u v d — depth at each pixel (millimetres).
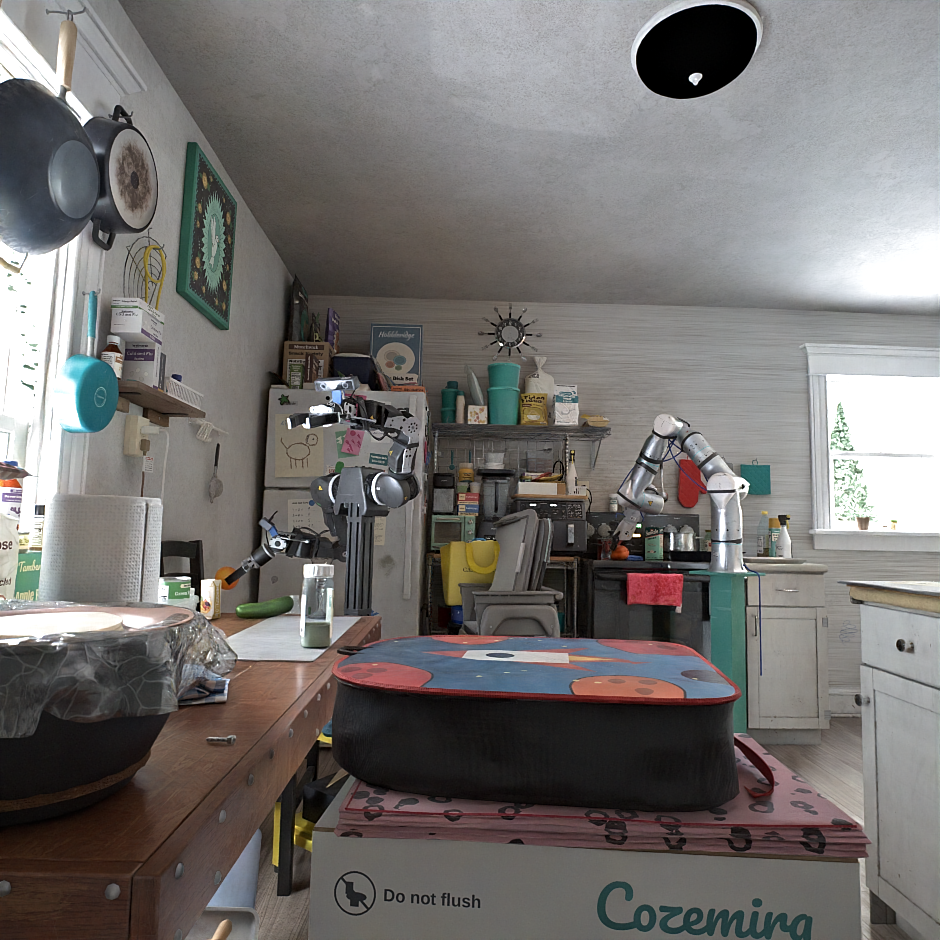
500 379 3628
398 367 3691
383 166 2509
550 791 561
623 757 558
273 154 2454
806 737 3228
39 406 1492
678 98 1953
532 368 3928
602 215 2858
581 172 2497
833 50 1836
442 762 577
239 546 2859
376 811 555
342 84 2042
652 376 3939
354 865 562
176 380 1889
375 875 560
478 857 554
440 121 2206
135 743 561
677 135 2250
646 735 559
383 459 3054
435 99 2093
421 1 1703
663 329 3970
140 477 1942
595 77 1976
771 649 3189
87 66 1565
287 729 790
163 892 450
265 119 2238
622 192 2647
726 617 2676
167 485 2127
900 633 1619
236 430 2784
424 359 3919
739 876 535
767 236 3020
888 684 1658
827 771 2860
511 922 547
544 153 2372
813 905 528
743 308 3995
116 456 1800
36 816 512
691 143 2296
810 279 3511
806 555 3851
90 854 470
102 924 440
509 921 547
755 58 1888
